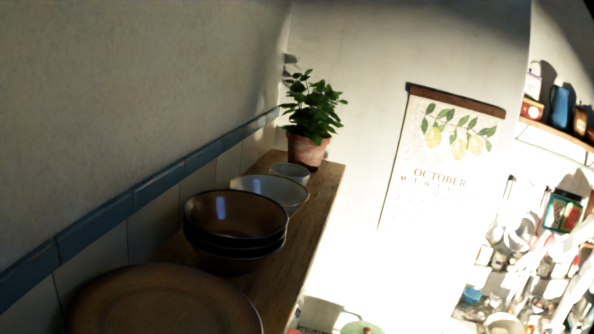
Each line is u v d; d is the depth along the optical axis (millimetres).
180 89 562
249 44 803
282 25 1012
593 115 1323
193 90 605
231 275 549
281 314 488
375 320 1318
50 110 312
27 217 304
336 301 1331
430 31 992
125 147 457
